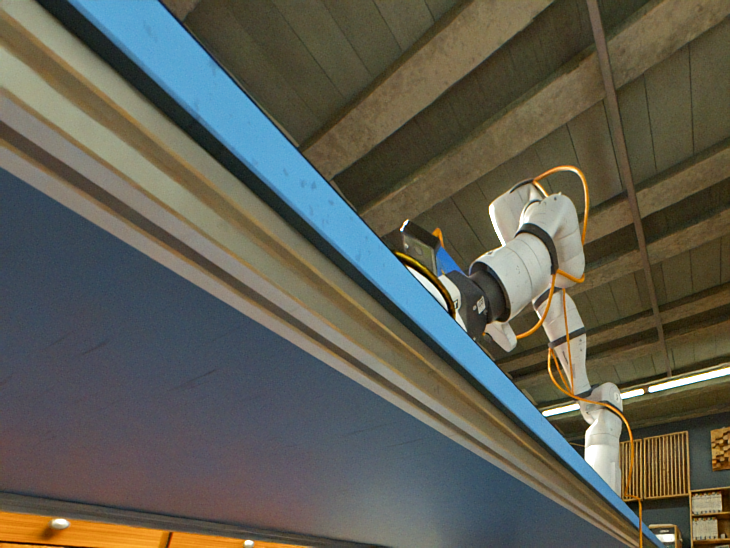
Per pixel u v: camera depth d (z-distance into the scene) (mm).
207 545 1311
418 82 1715
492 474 523
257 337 255
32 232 190
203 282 168
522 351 3541
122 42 124
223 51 1716
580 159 2012
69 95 125
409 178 2116
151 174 134
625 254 2470
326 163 2044
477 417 301
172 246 154
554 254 484
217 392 330
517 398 348
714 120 1847
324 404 341
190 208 143
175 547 1240
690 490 4430
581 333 785
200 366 293
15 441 473
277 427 396
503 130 1859
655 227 2347
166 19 135
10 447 495
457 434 311
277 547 1503
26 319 252
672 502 4499
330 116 1902
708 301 2819
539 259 468
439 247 434
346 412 354
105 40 123
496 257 435
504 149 1933
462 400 296
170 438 440
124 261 203
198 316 239
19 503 770
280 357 275
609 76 1624
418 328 237
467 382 291
